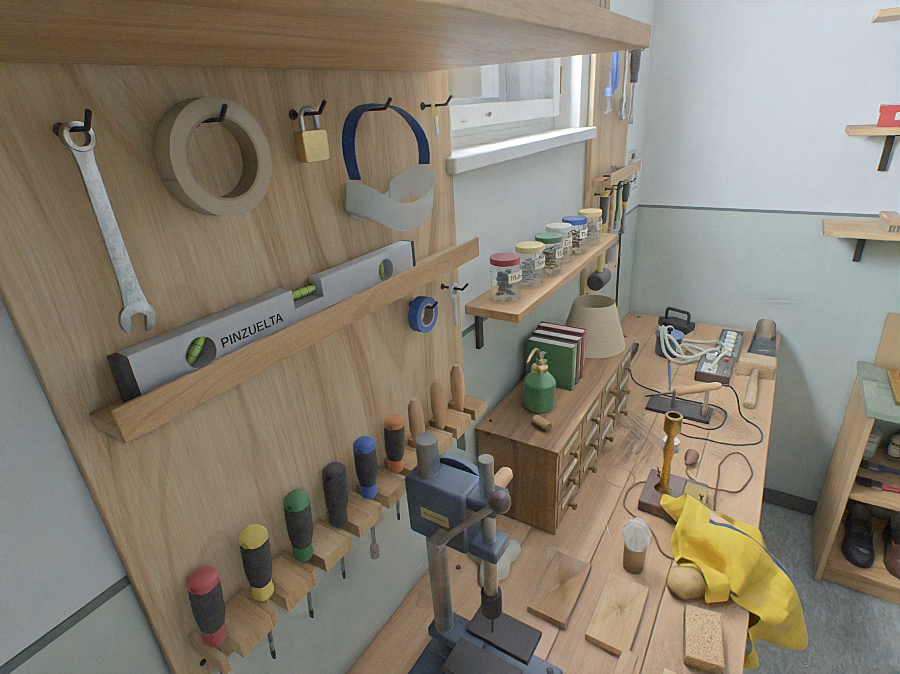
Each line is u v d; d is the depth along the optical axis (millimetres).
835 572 1992
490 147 1029
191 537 594
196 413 571
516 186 1191
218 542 628
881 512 2172
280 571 691
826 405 2127
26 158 405
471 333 1127
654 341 2119
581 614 1024
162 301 517
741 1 1780
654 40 1959
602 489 1344
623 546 1171
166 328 525
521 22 356
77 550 508
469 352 1135
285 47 405
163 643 587
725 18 1821
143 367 474
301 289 629
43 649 496
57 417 463
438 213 906
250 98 560
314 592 827
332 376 748
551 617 1003
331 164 675
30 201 412
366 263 709
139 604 573
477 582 1107
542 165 1294
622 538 1192
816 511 2270
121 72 451
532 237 1320
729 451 1453
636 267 2327
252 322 567
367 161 731
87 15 243
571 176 1480
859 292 1918
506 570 1114
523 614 1032
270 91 579
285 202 623
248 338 566
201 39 338
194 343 523
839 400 2094
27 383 448
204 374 505
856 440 1800
